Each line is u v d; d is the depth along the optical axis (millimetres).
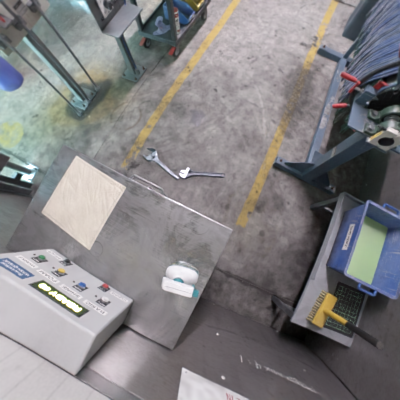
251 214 1708
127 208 785
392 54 868
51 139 1819
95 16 1216
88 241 760
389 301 1025
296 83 1949
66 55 2005
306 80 1960
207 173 1752
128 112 1867
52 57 1326
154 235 768
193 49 2012
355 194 1747
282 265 1636
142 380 499
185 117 1858
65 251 751
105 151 1796
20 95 1911
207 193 1735
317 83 1956
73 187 797
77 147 1803
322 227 1692
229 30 2072
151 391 479
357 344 1080
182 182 1750
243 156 1795
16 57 1996
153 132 1829
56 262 659
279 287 1604
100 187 798
